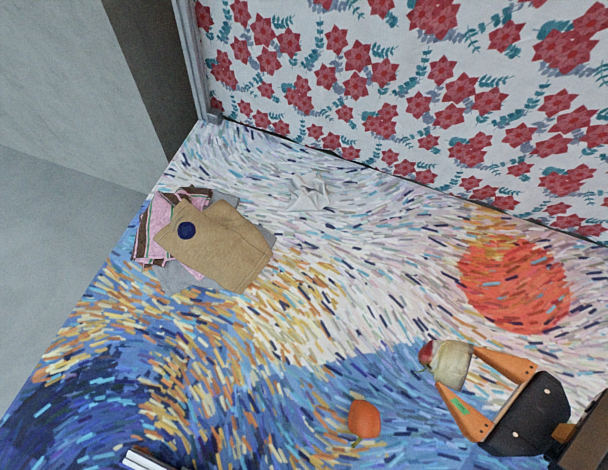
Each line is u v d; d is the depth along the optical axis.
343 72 0.710
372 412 0.630
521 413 0.378
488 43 0.553
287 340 0.748
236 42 0.747
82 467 0.653
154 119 1.288
